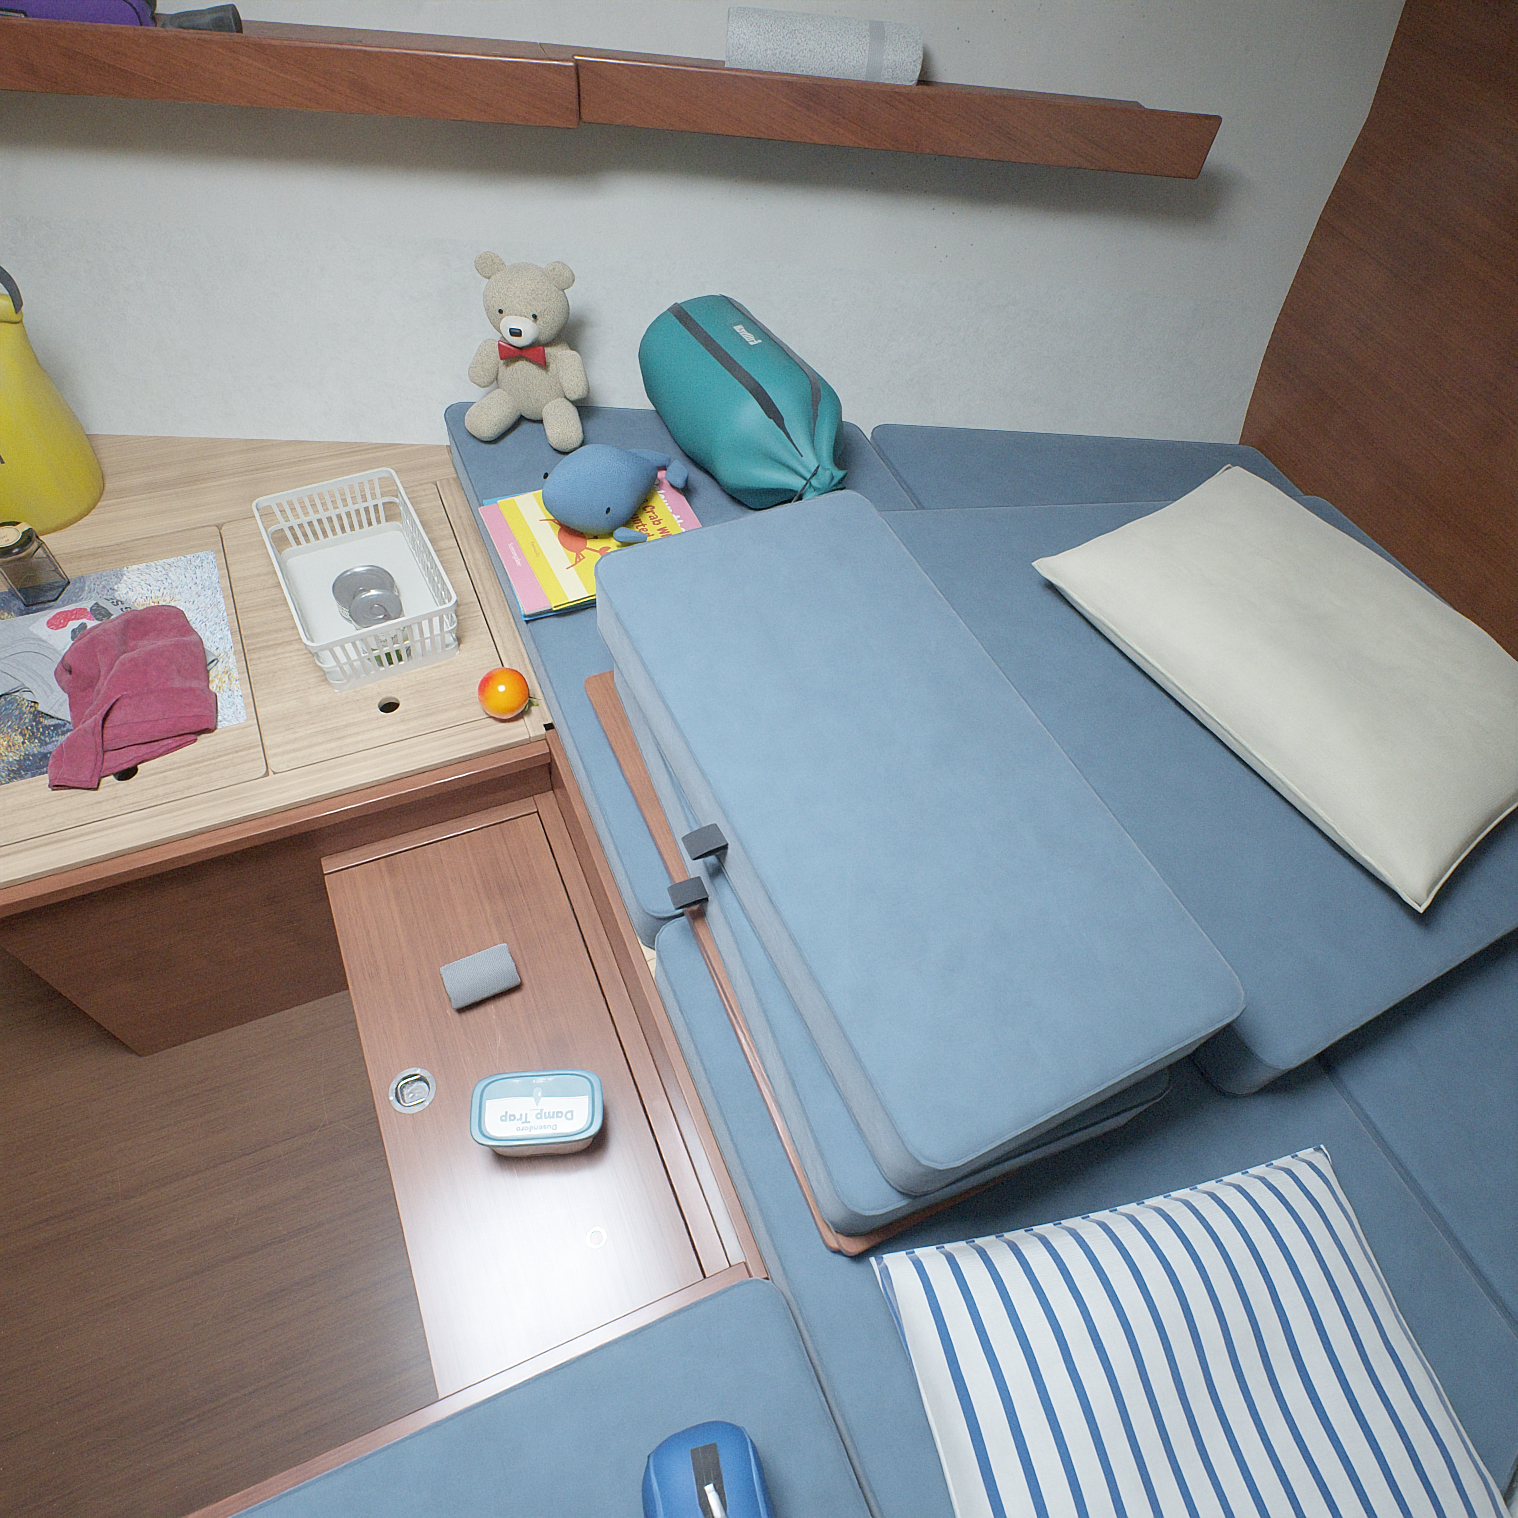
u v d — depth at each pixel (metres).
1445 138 1.308
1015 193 1.463
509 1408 0.840
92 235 1.443
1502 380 1.327
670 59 1.315
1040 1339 0.801
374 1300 1.448
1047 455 1.620
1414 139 1.343
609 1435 0.833
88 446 1.479
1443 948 1.045
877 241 1.508
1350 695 1.068
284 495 1.410
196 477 1.566
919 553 1.310
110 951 1.353
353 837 1.367
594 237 1.494
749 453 1.358
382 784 1.302
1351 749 1.040
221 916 1.390
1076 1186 0.977
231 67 1.168
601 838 1.244
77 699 1.280
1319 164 1.438
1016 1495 0.750
